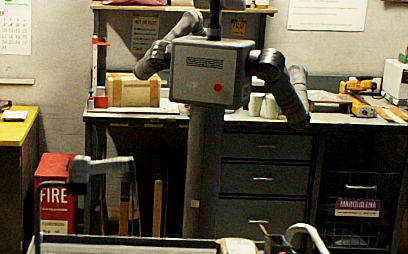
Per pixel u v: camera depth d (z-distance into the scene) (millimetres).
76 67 4680
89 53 4648
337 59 4579
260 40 4500
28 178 4374
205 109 3430
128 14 4561
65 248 2379
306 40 4553
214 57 3341
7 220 4176
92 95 4167
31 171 4500
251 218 4195
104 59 4655
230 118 3986
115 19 4574
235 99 3352
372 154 4475
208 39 3402
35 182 4144
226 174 4122
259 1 4170
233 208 4182
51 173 4159
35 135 4630
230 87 3345
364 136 4721
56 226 4220
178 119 3969
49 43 4641
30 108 4689
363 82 4030
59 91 4733
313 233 2288
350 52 4562
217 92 3377
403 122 3961
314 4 4480
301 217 4178
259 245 2398
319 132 3996
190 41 3379
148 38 4598
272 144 4055
